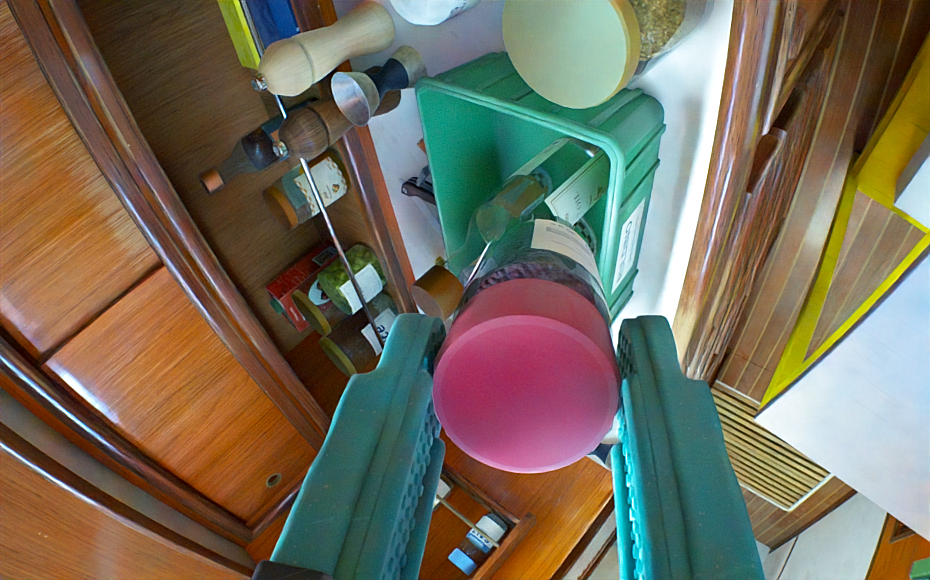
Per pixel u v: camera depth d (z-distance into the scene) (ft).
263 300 3.031
